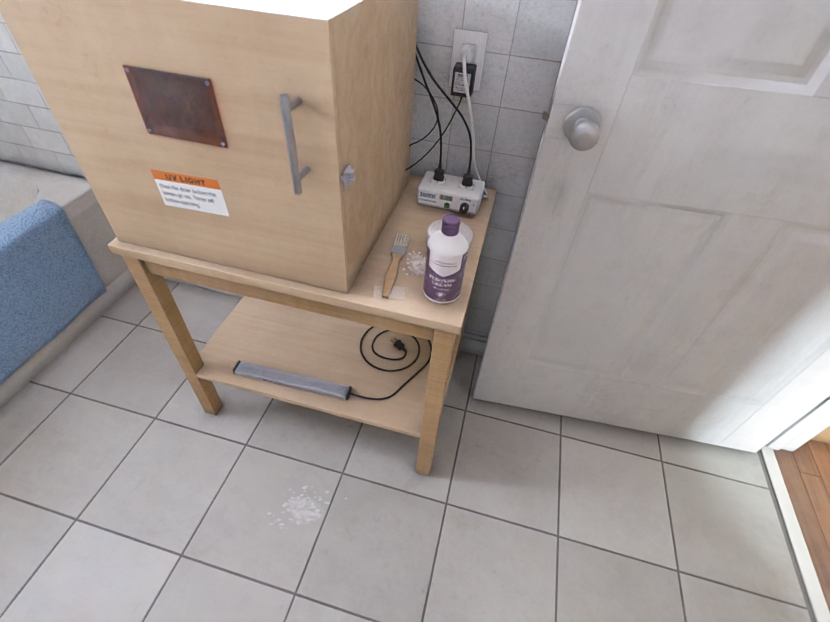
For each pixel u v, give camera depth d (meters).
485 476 1.270
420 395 1.201
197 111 1.023
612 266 0.992
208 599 1.022
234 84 0.603
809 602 1.090
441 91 0.972
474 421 1.396
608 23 0.684
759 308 0.996
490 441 1.350
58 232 1.380
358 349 1.302
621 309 1.072
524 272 1.047
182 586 1.037
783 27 0.650
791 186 0.799
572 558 1.129
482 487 1.247
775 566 1.143
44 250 1.350
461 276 0.798
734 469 1.330
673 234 0.910
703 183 0.825
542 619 1.032
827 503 1.271
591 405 1.351
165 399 1.388
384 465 1.276
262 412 1.375
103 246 1.574
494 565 1.107
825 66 0.673
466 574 1.090
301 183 0.686
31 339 1.370
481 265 1.328
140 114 0.676
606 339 1.151
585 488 1.262
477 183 1.063
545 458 1.320
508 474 1.278
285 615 1.009
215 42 0.570
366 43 0.650
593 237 0.950
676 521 1.210
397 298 0.832
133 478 1.208
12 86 1.322
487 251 1.287
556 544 1.151
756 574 1.127
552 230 0.954
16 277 1.285
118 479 1.204
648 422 1.356
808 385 1.126
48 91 0.692
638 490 1.267
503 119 1.023
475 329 1.523
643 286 1.014
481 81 0.980
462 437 1.354
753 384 1.164
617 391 1.283
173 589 1.032
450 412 1.414
